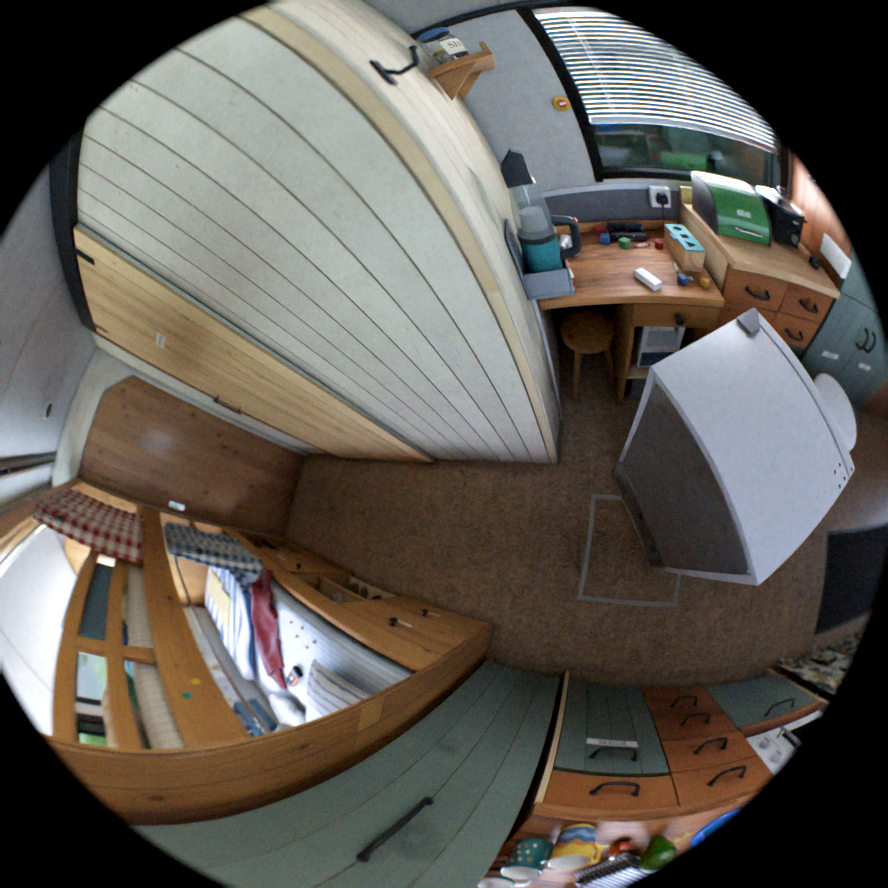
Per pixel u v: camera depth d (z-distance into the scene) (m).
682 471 0.418
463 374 0.717
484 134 0.466
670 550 0.581
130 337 0.634
